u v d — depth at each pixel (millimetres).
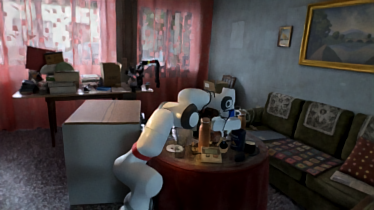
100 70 3848
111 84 3546
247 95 3833
